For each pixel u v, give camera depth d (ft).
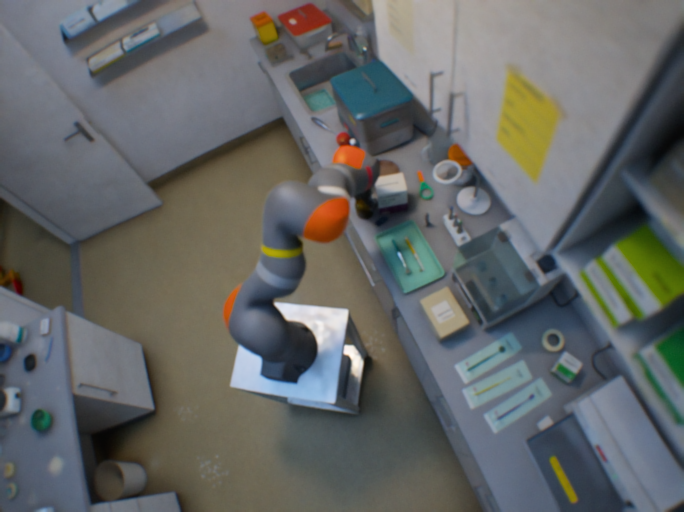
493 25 2.011
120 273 9.664
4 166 7.368
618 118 1.492
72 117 7.091
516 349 4.254
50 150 7.546
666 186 1.616
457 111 3.027
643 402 3.508
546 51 1.724
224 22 7.581
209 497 6.827
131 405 6.798
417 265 4.964
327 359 4.896
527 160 2.404
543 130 2.088
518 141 2.402
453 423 4.870
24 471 4.716
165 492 6.996
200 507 6.760
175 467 7.205
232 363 7.998
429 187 5.400
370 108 5.112
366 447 6.775
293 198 3.210
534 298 4.128
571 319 4.251
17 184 7.930
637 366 2.184
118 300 9.299
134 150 9.414
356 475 6.579
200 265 9.241
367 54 6.630
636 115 1.474
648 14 1.123
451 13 2.343
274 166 10.154
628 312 2.113
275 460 6.961
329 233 3.258
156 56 7.589
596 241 2.623
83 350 6.139
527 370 4.121
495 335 4.382
